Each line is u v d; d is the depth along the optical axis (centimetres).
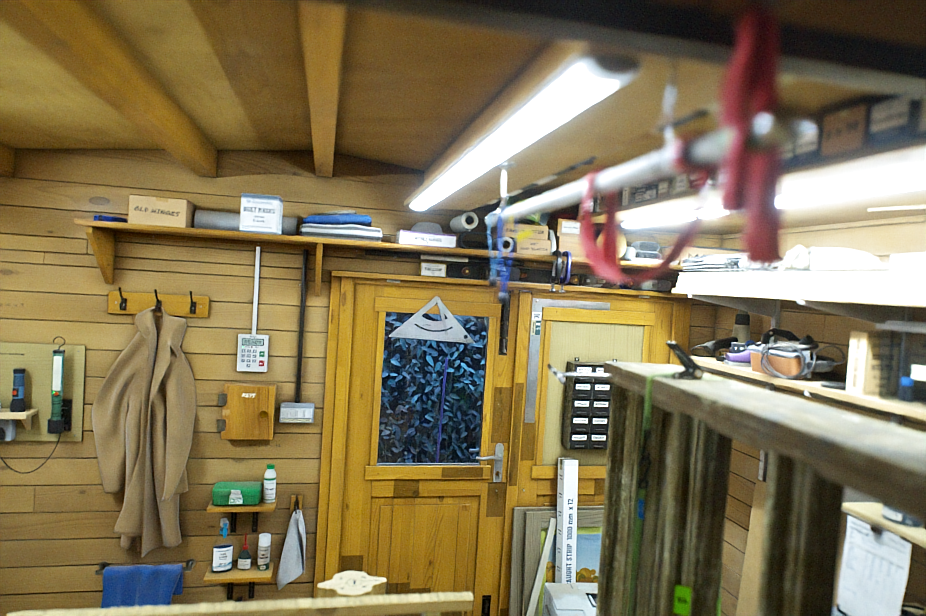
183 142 205.6
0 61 153.7
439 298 289.9
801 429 119.4
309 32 113.1
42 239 255.9
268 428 271.6
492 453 301.3
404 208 287.0
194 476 273.2
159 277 266.1
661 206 218.7
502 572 303.7
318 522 283.9
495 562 304.5
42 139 238.1
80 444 262.8
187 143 211.4
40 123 214.2
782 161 151.5
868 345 193.1
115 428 260.4
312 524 285.2
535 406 304.6
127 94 147.4
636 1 71.1
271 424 271.8
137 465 257.0
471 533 302.3
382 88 176.3
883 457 100.8
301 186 276.8
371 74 166.0
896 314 216.0
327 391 281.8
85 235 259.2
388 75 164.6
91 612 160.7
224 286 271.9
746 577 276.7
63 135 232.7
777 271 231.7
